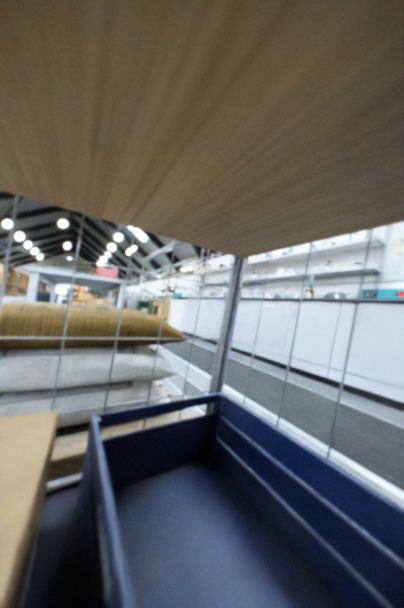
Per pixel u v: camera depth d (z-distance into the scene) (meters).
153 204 0.295
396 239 1.806
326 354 1.545
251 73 0.122
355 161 0.181
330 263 2.259
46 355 0.580
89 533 0.247
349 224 0.298
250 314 2.267
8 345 0.530
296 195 0.240
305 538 0.305
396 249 1.797
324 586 0.278
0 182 0.275
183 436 0.460
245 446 0.421
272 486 0.360
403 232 1.773
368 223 0.289
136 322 0.692
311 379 1.694
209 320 2.933
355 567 0.254
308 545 0.301
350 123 0.147
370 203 0.241
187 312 3.537
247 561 0.300
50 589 0.256
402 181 0.200
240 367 1.842
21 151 0.210
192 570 0.283
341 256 2.173
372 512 0.248
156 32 0.108
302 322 1.741
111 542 0.174
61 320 0.571
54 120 0.168
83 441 0.582
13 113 0.165
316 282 2.347
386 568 0.232
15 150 0.209
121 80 0.133
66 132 0.180
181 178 0.229
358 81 0.121
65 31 0.111
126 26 0.106
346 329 1.455
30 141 0.194
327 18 0.097
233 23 0.101
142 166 0.215
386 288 1.377
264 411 1.053
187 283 6.747
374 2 0.091
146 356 0.713
